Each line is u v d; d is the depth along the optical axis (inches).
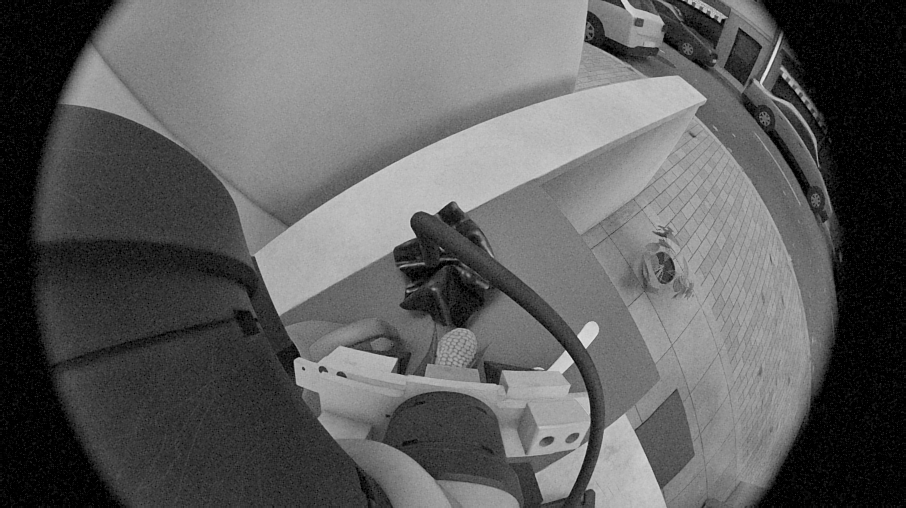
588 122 16.32
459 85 31.33
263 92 18.83
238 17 9.21
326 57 19.61
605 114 16.44
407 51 23.43
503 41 25.90
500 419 3.69
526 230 13.51
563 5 20.26
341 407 3.91
